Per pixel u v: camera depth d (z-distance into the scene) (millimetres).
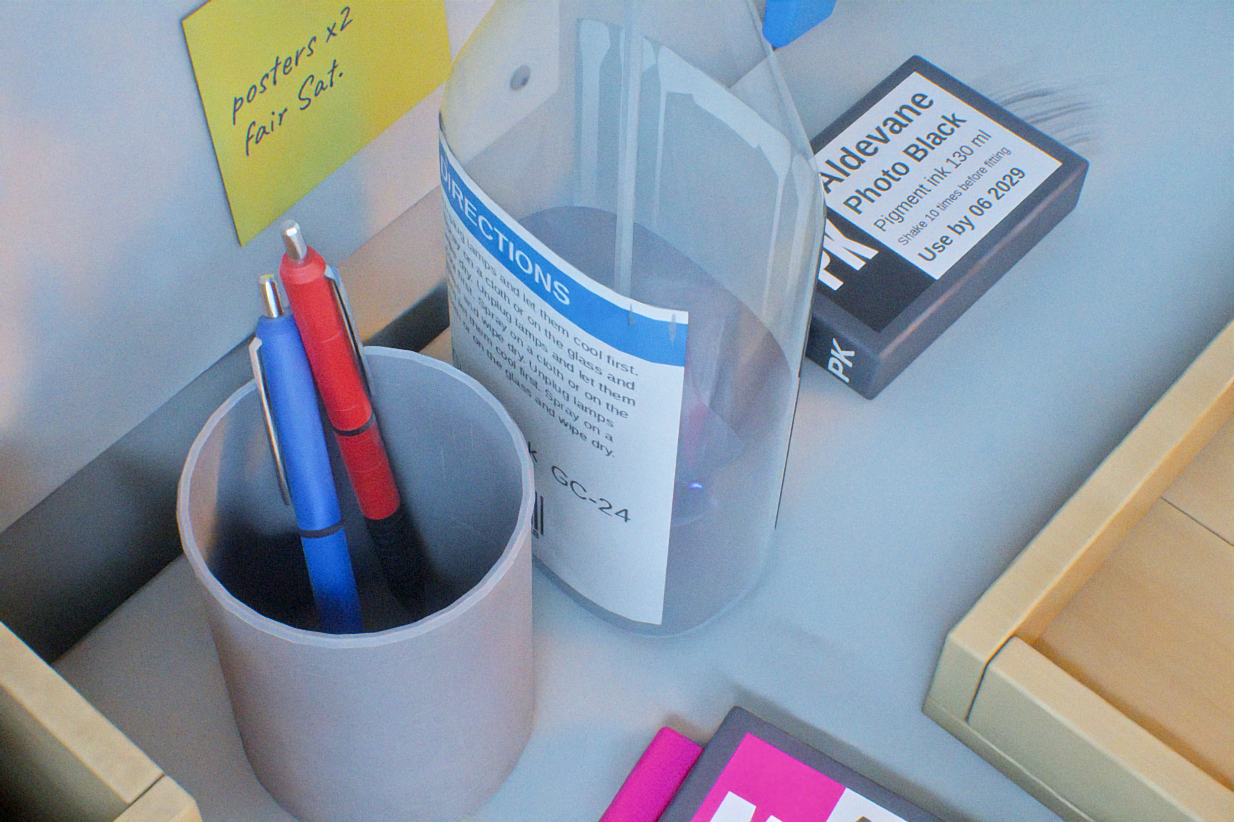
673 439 429
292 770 449
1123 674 494
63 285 434
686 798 458
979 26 649
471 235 429
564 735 490
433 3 485
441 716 428
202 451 420
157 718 490
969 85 632
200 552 424
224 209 465
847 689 500
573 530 478
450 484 470
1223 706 490
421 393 444
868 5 653
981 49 642
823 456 543
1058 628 502
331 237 509
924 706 493
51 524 502
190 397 521
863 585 519
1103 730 450
